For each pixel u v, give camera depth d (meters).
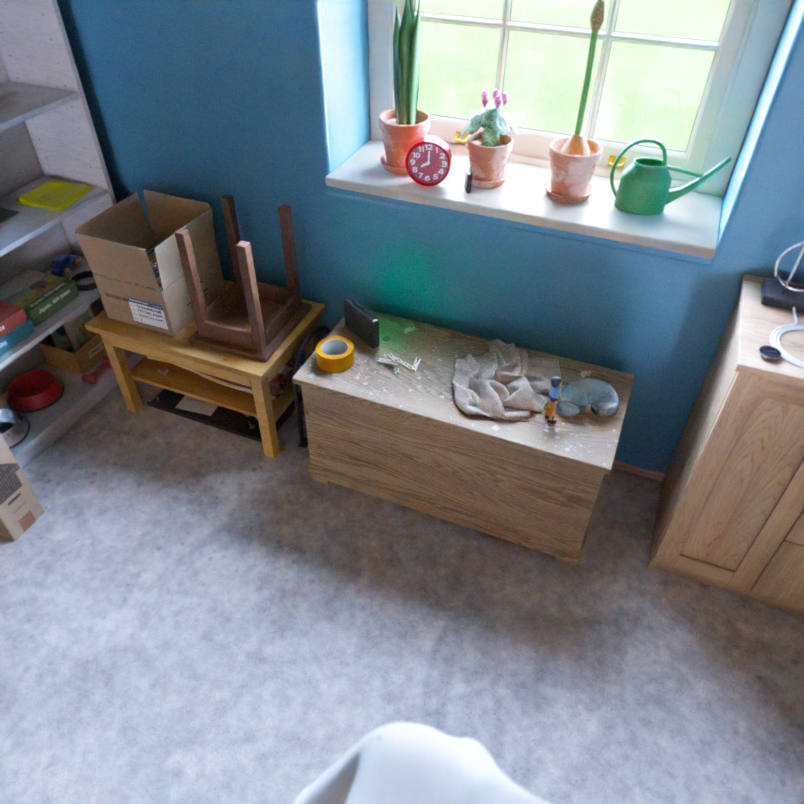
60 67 2.011
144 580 1.939
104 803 1.508
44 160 2.286
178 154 2.165
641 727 1.634
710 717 1.652
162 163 2.216
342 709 1.665
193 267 1.955
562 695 1.692
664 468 2.184
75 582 1.934
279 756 1.583
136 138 2.193
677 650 1.782
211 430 2.401
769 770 1.562
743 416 1.500
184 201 2.176
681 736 1.618
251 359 2.063
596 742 1.607
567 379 1.901
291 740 1.610
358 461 2.065
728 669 1.743
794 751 1.593
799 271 1.634
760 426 1.508
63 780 1.543
